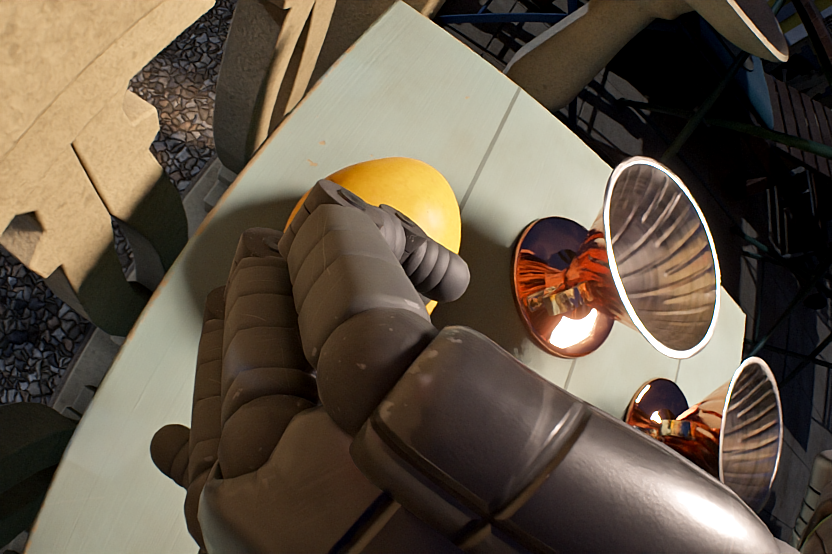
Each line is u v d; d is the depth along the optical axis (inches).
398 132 10.92
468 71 12.45
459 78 12.22
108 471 6.73
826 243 53.48
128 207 10.48
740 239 59.46
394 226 3.33
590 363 11.91
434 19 41.22
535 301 11.12
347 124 10.38
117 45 5.62
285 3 11.53
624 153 49.09
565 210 12.75
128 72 6.46
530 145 12.76
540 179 12.59
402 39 11.72
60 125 5.46
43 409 14.05
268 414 1.98
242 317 2.59
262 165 9.30
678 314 9.85
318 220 2.56
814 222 51.99
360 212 2.77
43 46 2.61
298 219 2.86
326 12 15.80
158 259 16.70
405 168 7.63
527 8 48.53
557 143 13.31
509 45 44.95
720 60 43.93
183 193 28.05
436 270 3.73
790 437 58.03
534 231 11.77
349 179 7.37
